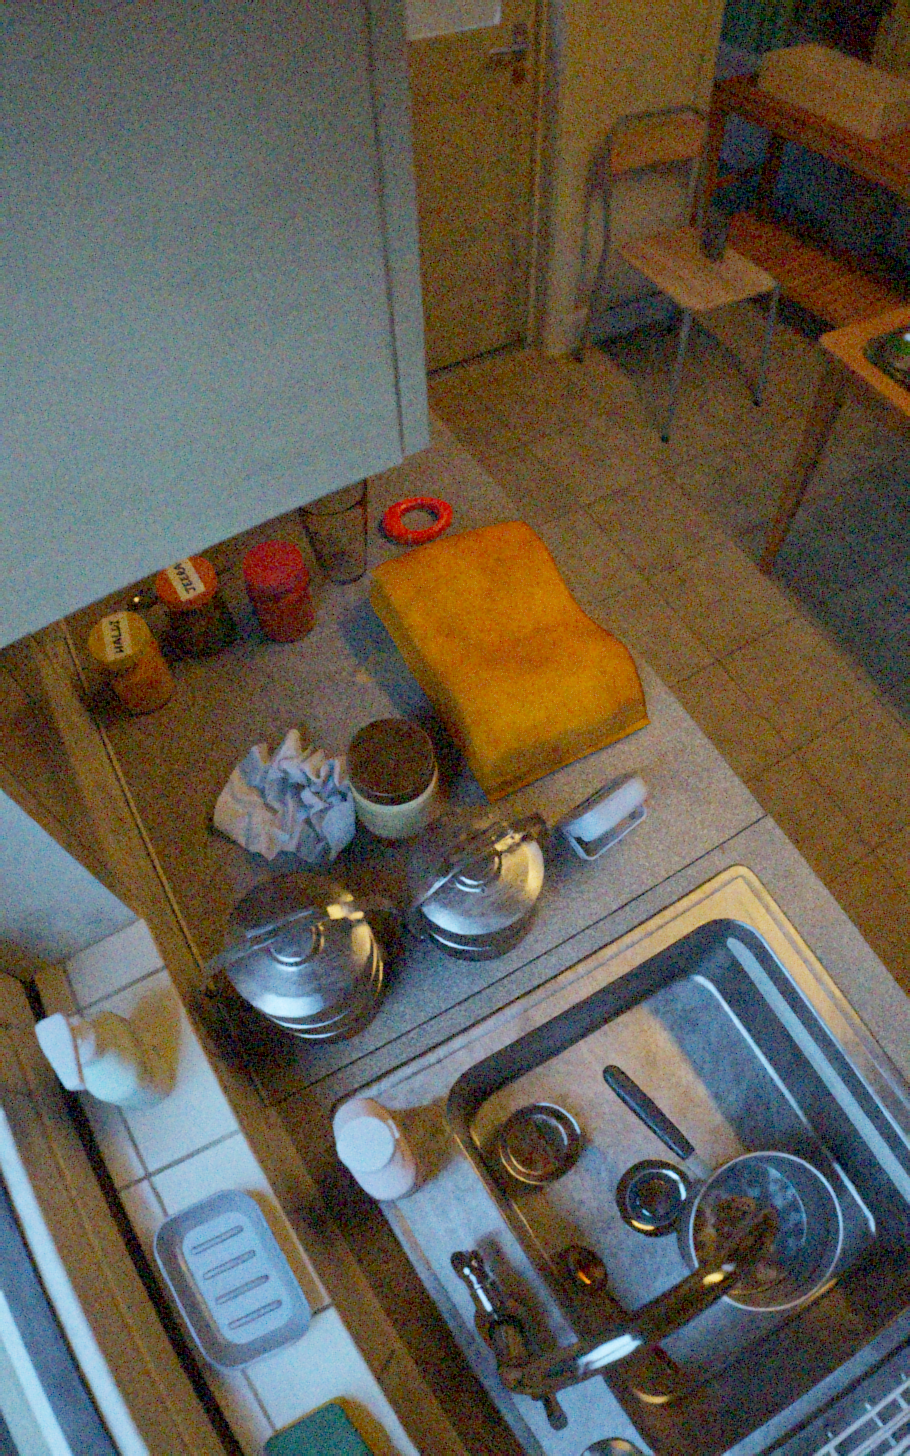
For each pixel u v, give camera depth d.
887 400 1.548
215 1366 0.535
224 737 1.002
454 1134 0.783
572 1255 0.860
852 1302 0.763
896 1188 0.803
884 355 1.610
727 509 2.388
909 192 2.049
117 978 0.685
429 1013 0.843
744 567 2.281
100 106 0.265
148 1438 0.430
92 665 1.057
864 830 1.897
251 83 0.287
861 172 2.156
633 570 2.277
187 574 0.982
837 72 2.300
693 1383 0.787
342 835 0.908
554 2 1.776
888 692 2.080
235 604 1.099
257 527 1.165
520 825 0.789
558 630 1.008
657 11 1.868
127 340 0.351
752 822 0.938
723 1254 0.433
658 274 2.238
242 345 0.386
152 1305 0.563
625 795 0.871
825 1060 0.842
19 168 0.267
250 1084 0.792
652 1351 0.805
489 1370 0.670
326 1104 0.799
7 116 0.250
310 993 0.691
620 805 0.868
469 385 2.666
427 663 0.975
